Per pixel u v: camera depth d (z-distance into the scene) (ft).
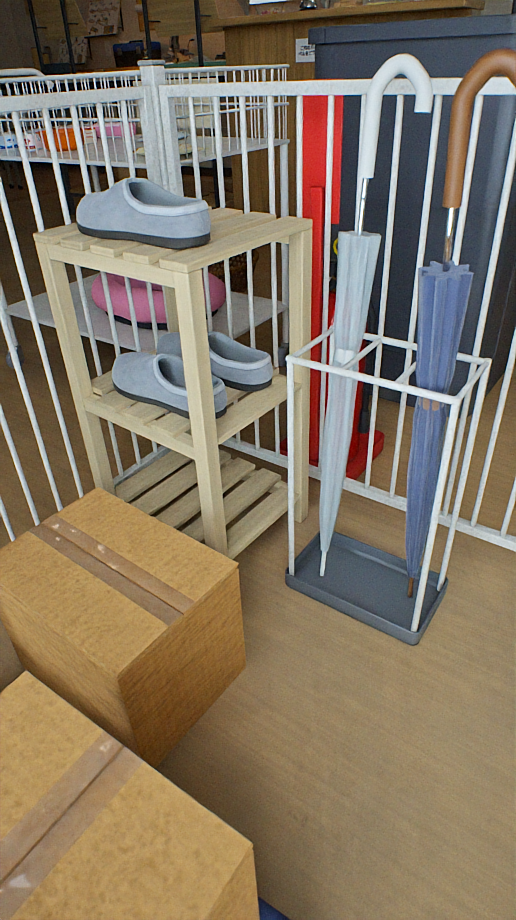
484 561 3.577
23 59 20.252
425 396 2.308
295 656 3.057
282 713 2.789
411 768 2.545
